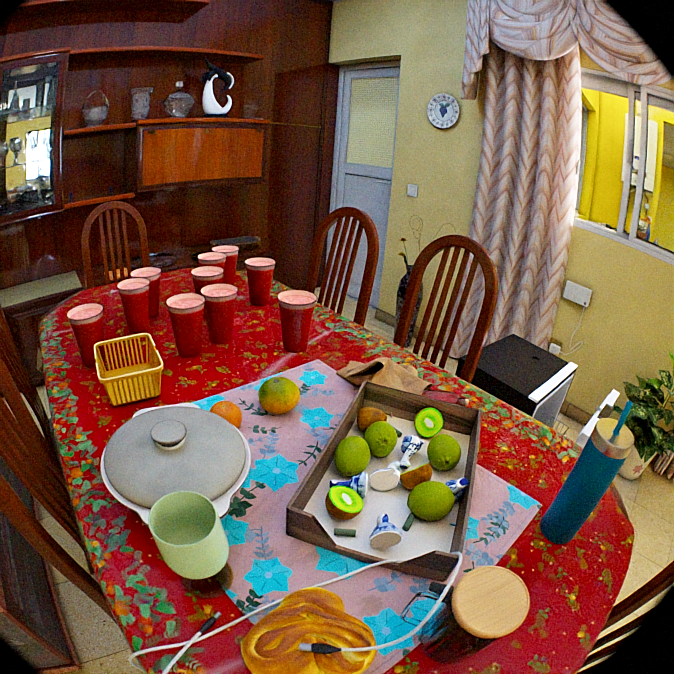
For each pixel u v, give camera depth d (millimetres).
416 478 573
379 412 706
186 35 2006
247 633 365
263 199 2984
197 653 327
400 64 2426
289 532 508
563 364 1424
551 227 1855
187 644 328
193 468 489
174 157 2083
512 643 331
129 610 361
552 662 284
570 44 1212
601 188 2579
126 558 436
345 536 513
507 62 1628
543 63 1472
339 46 2643
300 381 886
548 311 1971
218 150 2246
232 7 2081
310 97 2848
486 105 1855
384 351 1036
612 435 407
